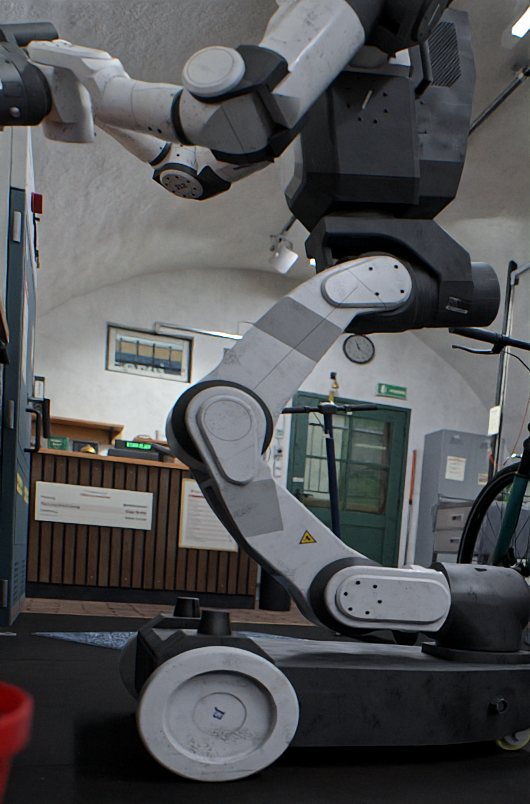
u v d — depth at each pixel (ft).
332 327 4.359
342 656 4.676
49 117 3.868
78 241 18.203
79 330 22.530
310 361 4.423
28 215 6.899
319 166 4.209
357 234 4.391
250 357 4.305
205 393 4.120
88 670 7.036
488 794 3.931
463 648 4.973
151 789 3.592
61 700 5.546
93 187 15.722
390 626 4.653
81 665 7.311
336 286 4.302
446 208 18.691
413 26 3.768
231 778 3.783
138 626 11.741
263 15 12.028
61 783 3.581
